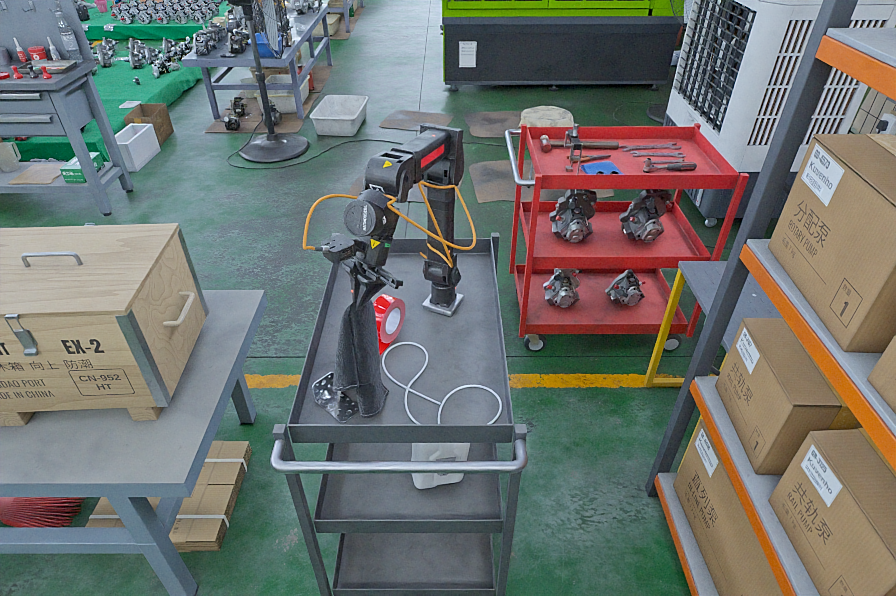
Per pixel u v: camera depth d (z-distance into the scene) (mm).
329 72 5656
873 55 903
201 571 1719
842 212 1002
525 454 1053
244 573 1714
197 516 1796
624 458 2035
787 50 2644
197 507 1822
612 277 2693
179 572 1567
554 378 2347
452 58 4990
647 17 4743
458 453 1336
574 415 2192
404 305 1354
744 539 1385
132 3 7115
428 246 1311
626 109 4818
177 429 1390
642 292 2600
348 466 1033
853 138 1074
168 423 1405
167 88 4923
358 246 1007
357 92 5189
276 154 4027
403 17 7581
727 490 1457
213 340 1645
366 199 943
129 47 5586
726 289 1372
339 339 1098
